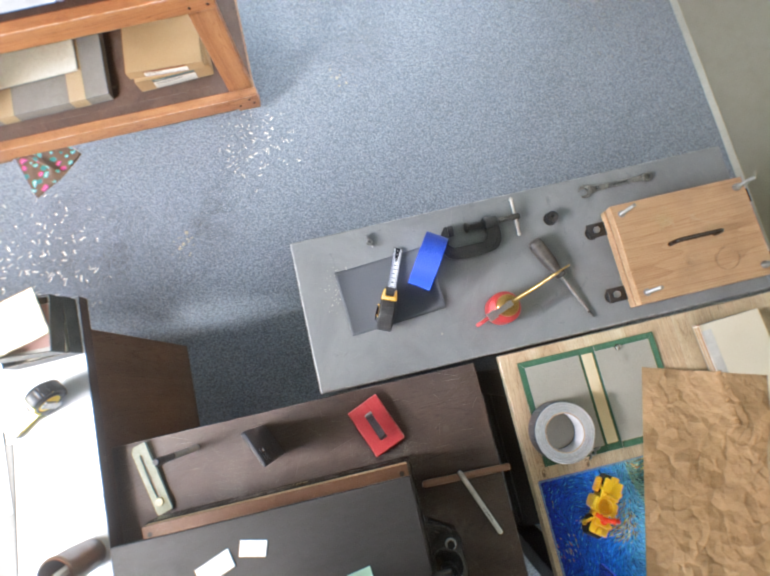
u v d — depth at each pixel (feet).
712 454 3.436
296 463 3.418
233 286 6.255
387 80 6.705
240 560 2.668
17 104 6.081
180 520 3.102
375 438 3.382
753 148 6.454
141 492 3.402
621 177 3.800
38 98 6.090
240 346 6.125
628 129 6.528
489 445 3.417
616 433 3.478
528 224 3.749
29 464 3.319
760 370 3.476
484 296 3.660
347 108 6.644
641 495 3.400
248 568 2.650
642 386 3.518
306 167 6.511
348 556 2.646
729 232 3.478
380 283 3.689
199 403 6.015
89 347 3.505
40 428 3.358
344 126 6.601
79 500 3.274
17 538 3.240
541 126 6.555
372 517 2.705
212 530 2.736
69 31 4.629
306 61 6.773
